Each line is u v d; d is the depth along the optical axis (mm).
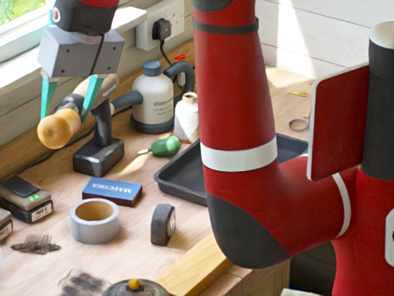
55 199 2314
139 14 2523
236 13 1470
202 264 2065
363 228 1662
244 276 2084
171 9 2674
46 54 1906
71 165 2433
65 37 1893
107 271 2096
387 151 1584
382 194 1619
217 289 2048
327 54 2755
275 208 1583
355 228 1680
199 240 2185
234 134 1529
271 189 1576
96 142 2411
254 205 1569
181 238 2191
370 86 1557
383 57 1518
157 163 2441
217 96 1517
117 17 2509
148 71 2509
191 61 2845
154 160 2452
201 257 2084
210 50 1500
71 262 2121
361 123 1590
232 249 1607
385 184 1610
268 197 1574
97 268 2104
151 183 2369
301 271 3110
